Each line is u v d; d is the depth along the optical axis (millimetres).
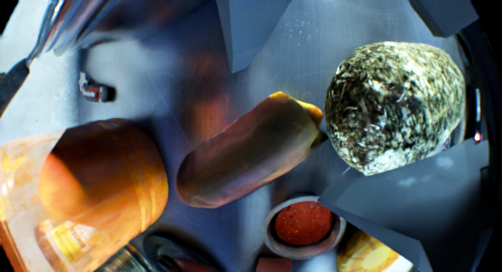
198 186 116
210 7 150
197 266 229
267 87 155
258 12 52
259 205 181
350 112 79
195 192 118
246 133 109
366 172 87
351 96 77
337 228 136
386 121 61
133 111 201
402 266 901
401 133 57
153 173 168
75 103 245
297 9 131
